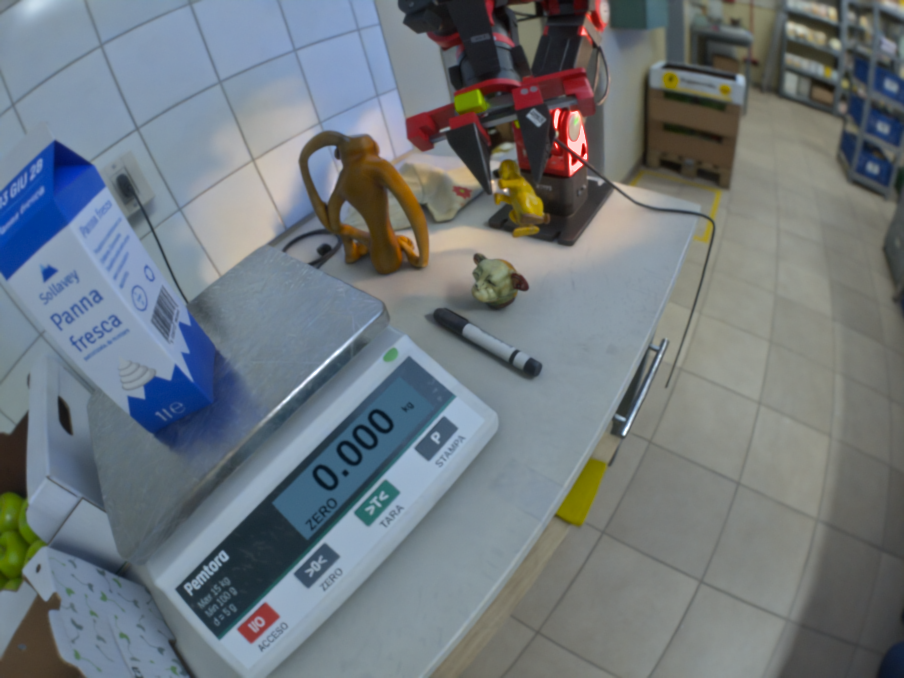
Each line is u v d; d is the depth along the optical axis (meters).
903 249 1.077
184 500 0.211
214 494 0.243
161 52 0.364
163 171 0.456
